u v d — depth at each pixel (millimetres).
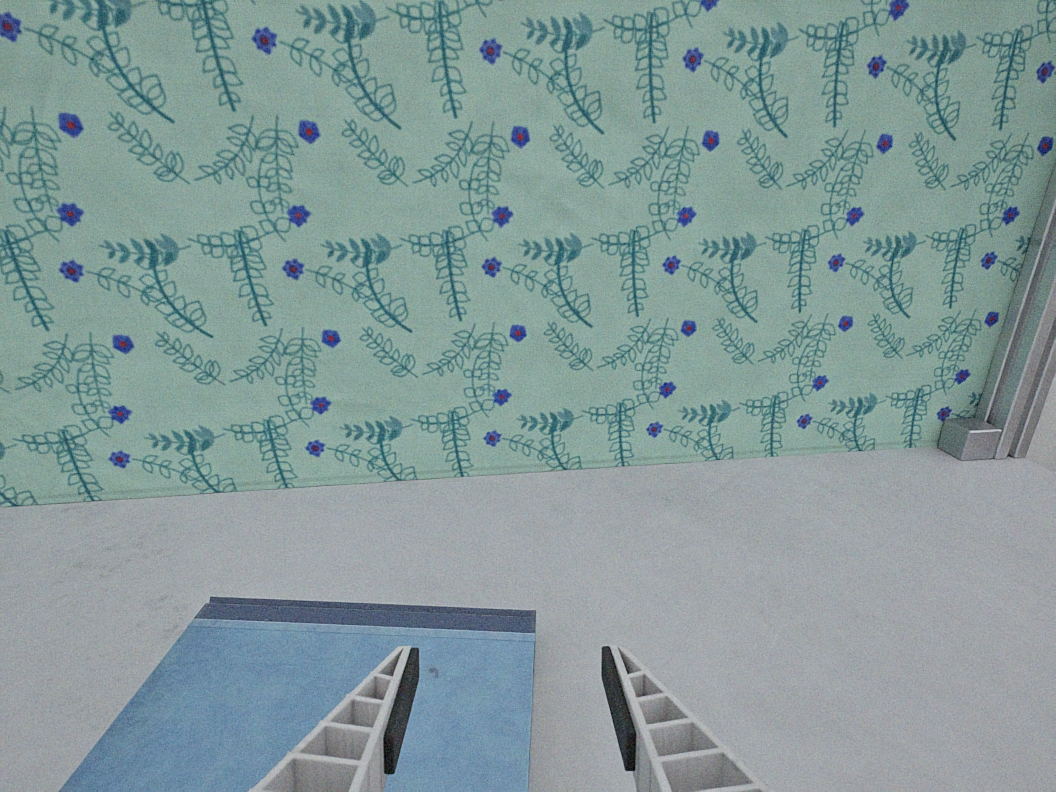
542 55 504
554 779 330
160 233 506
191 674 353
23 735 351
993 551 529
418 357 580
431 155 518
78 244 500
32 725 356
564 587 474
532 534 539
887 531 554
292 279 536
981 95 576
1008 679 400
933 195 604
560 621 440
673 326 610
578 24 500
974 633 437
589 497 599
